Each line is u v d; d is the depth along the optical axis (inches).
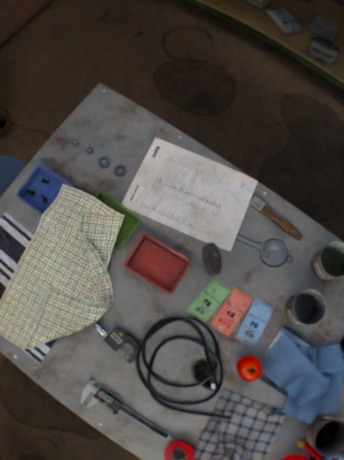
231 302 37.61
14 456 58.90
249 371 34.02
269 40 76.17
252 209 40.09
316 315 36.05
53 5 85.16
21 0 75.81
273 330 37.02
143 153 41.32
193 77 79.53
